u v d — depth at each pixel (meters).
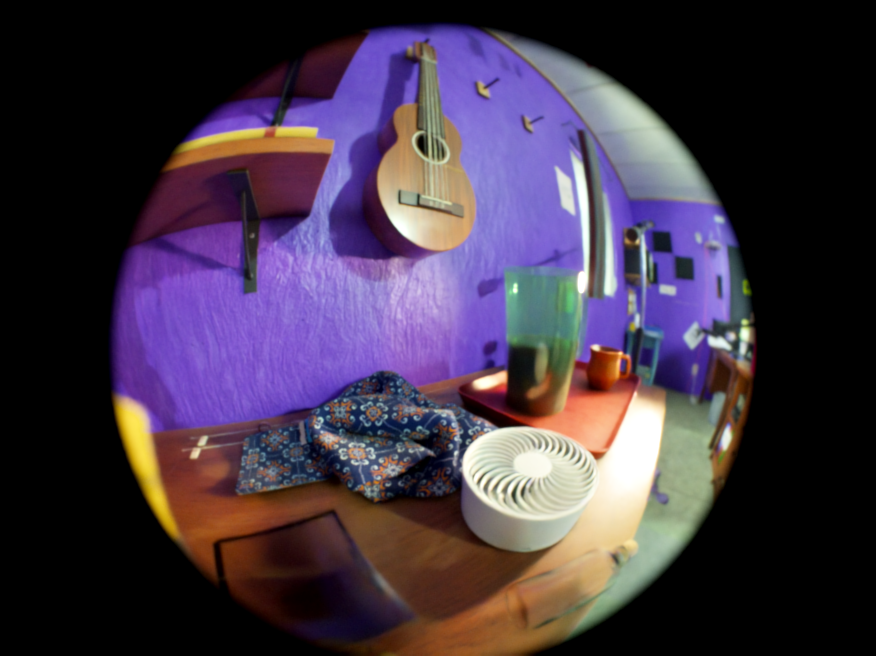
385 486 0.196
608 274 1.432
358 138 0.315
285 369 0.342
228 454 0.204
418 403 0.367
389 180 0.280
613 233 1.324
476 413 0.364
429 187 0.317
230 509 0.126
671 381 1.908
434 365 0.518
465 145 0.450
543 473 0.152
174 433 0.194
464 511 0.162
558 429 0.293
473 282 0.540
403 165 0.286
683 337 1.727
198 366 0.246
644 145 0.850
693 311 1.552
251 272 0.277
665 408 1.530
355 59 0.217
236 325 0.281
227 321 0.271
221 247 0.239
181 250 0.191
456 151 0.333
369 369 0.433
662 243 1.744
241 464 0.195
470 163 0.470
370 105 0.298
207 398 0.259
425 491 0.191
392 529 0.154
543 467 0.159
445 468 0.209
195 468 0.154
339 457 0.201
